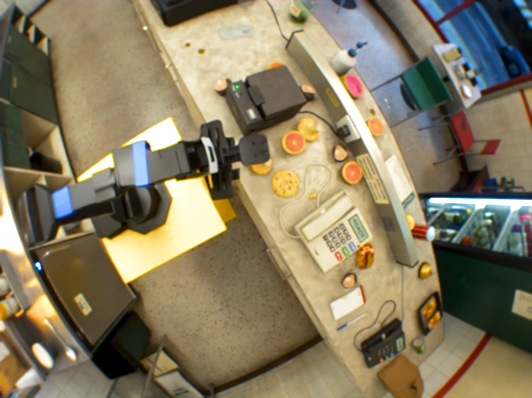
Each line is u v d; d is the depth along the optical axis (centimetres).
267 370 166.7
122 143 147.5
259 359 173.6
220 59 66.5
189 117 155.5
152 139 66.7
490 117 133.5
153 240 68.4
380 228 79.2
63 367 63.0
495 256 61.5
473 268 77.9
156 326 157.8
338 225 70.5
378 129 73.3
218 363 167.7
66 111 134.5
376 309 81.3
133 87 145.7
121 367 115.6
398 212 68.6
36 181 92.1
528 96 72.6
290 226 73.1
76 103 136.1
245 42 67.5
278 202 72.1
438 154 198.0
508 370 39.0
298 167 72.7
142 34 142.0
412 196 79.4
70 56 128.3
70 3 114.3
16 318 56.9
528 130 90.2
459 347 81.3
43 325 61.4
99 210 44.4
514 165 125.3
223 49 66.4
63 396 58.8
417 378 66.9
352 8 172.7
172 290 159.2
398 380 72.7
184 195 69.5
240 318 168.9
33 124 97.7
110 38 135.9
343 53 63.0
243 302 168.7
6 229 56.3
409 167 189.8
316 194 74.1
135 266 67.6
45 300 62.1
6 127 60.7
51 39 117.6
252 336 171.3
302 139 68.2
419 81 135.6
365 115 76.2
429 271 80.1
